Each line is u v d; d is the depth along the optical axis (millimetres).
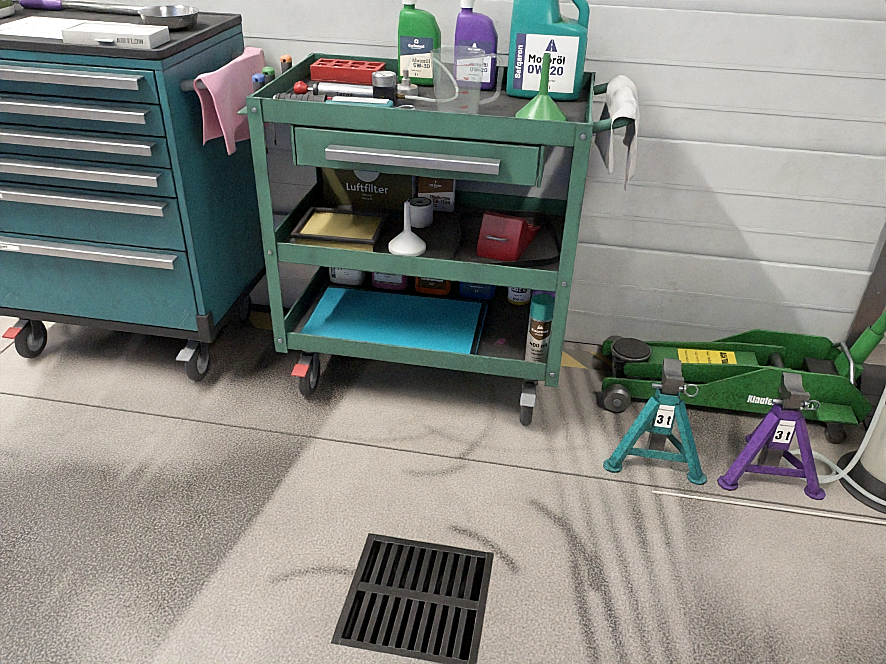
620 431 2102
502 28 2034
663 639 1548
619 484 1925
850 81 1950
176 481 1895
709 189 2142
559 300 1849
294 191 2387
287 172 2355
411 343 2071
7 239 2042
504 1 1997
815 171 2065
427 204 2076
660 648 1530
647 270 2288
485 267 1841
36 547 1709
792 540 1781
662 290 2312
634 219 2231
